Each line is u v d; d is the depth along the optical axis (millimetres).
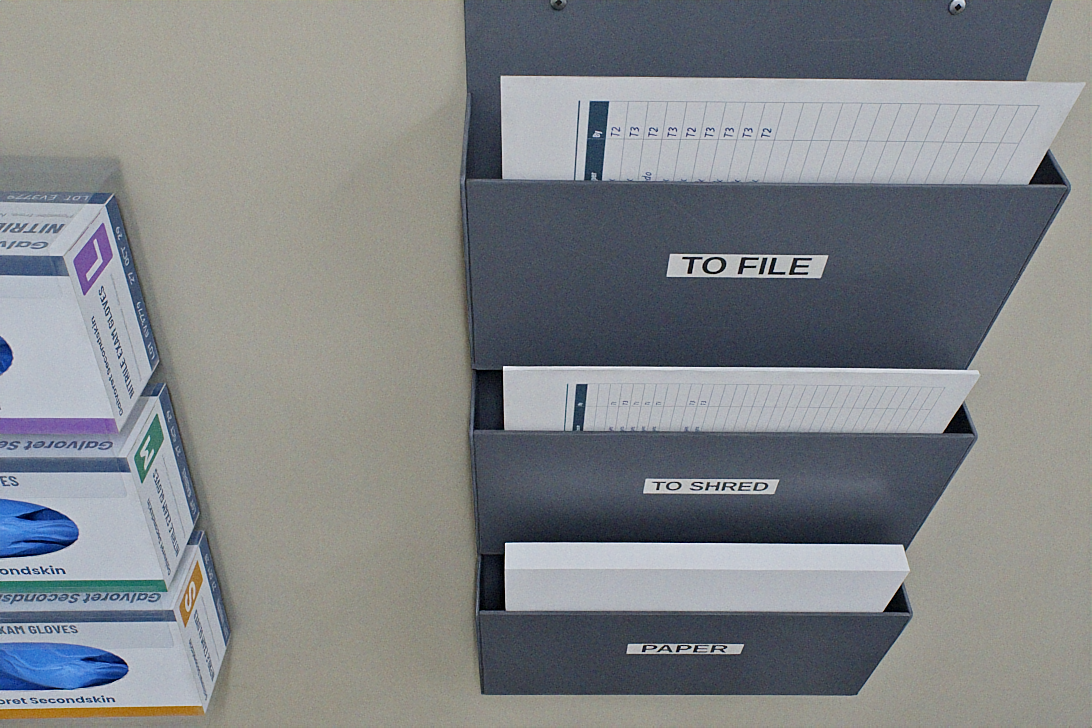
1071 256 635
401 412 700
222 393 687
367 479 738
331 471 732
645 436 607
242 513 756
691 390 575
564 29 537
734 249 542
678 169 503
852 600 698
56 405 580
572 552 664
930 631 855
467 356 672
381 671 875
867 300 575
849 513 681
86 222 553
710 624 719
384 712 910
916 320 589
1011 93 468
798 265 551
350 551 784
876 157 499
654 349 607
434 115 570
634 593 687
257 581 802
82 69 551
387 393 690
